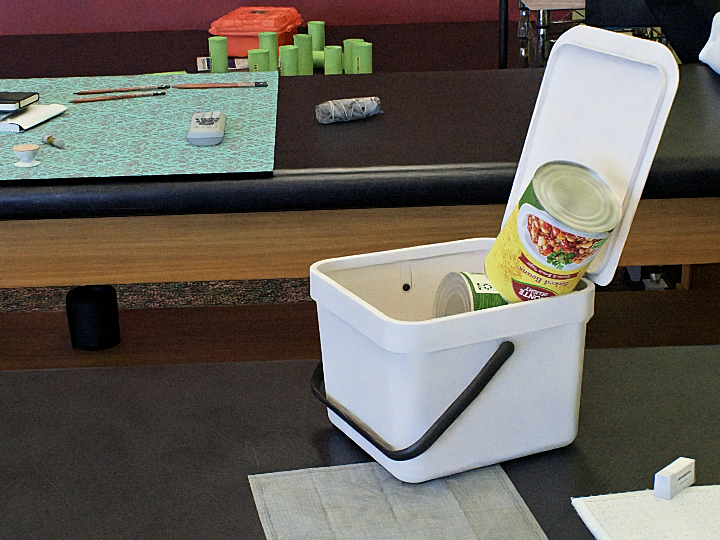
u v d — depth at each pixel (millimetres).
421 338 1133
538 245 1153
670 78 1182
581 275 1187
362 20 5276
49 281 2235
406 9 5270
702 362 1432
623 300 2854
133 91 2716
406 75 2811
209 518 1152
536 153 1325
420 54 4491
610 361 1441
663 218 2244
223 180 2160
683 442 1261
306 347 2658
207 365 1458
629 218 1198
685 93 2596
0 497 1193
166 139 2352
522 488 1188
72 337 2706
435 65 4318
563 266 1161
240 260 2237
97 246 2221
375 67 4310
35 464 1249
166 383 1412
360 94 2650
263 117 2487
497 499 1168
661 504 1146
